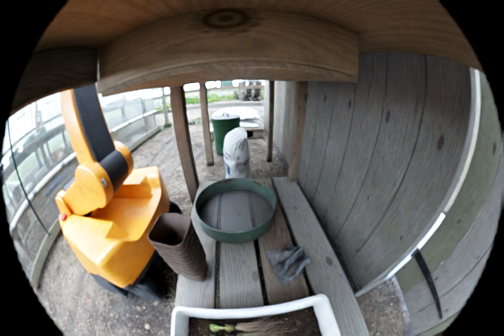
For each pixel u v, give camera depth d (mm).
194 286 367
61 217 257
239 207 676
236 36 173
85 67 108
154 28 140
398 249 286
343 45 185
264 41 181
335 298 315
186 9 128
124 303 342
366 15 99
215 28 162
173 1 96
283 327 254
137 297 397
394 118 313
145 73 178
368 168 461
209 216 625
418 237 228
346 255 555
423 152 226
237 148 972
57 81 57
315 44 186
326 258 449
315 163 874
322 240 519
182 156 717
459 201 166
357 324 214
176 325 204
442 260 175
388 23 88
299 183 1145
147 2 76
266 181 874
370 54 324
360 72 404
